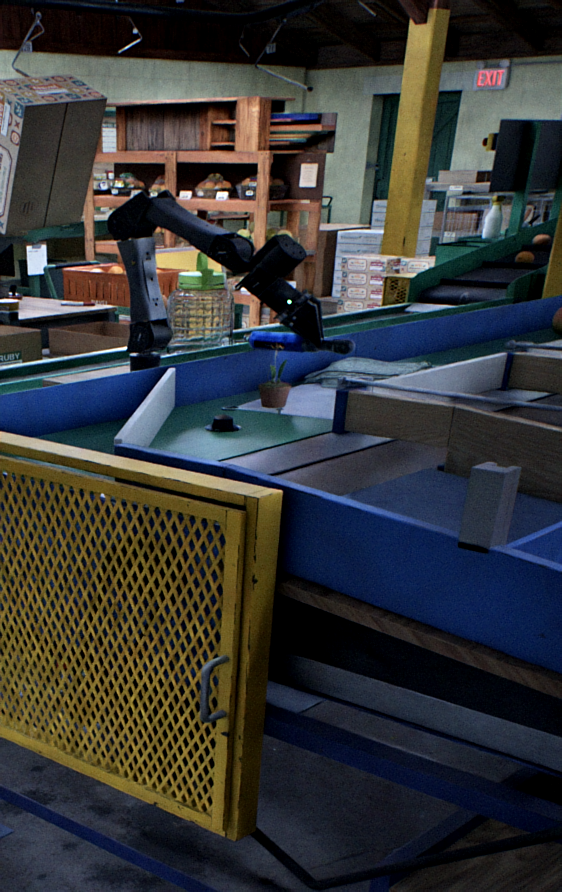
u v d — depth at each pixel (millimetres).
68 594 1748
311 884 1705
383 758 1546
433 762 1534
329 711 2920
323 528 1463
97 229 10452
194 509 1485
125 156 8232
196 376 2261
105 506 1604
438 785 1502
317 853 2333
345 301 8260
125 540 1608
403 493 1827
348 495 1804
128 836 2395
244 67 11818
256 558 1475
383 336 2646
